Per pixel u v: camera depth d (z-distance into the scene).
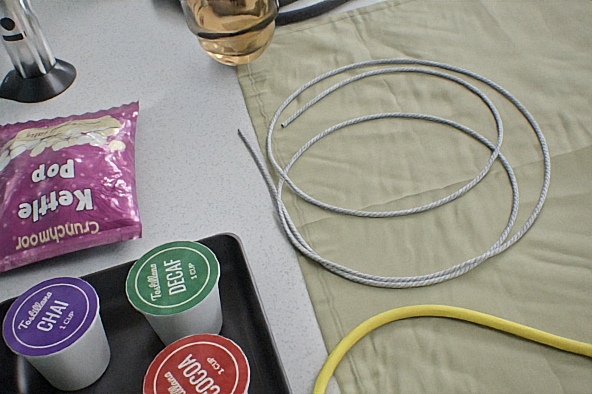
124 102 0.603
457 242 0.452
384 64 0.587
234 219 0.494
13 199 0.496
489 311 0.415
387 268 0.446
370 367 0.401
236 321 0.432
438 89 0.556
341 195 0.494
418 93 0.556
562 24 0.590
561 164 0.485
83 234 0.482
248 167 0.528
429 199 0.480
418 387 0.389
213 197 0.511
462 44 0.592
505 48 0.579
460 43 0.593
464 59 0.578
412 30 0.615
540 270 0.429
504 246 0.440
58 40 0.685
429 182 0.491
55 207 0.486
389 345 0.409
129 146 0.533
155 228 0.498
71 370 0.396
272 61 0.613
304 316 0.431
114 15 0.703
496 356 0.395
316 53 0.612
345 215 0.480
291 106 0.568
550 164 0.487
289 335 0.424
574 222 0.451
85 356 0.396
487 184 0.482
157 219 0.504
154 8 0.702
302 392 0.397
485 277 0.431
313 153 0.527
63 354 0.384
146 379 0.358
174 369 0.360
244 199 0.506
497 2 0.626
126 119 0.557
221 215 0.498
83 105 0.608
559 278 0.424
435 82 0.563
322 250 0.463
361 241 0.464
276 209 0.495
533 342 0.397
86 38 0.681
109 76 0.633
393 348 0.407
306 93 0.576
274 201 0.500
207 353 0.364
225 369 0.356
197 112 0.580
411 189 0.488
